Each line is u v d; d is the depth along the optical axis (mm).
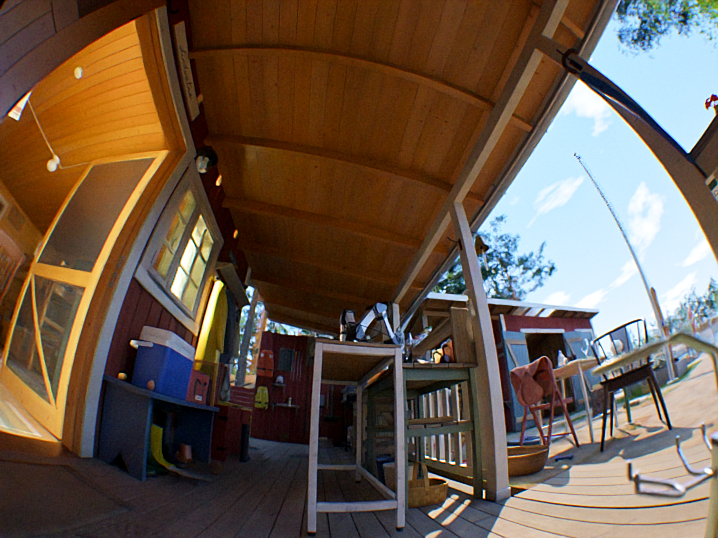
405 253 2862
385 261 3044
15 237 1386
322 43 1207
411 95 1443
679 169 280
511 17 854
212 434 1729
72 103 883
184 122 1357
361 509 780
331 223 2511
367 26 1099
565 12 677
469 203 2118
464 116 1487
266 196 2403
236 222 2798
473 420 1218
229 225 2702
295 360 4687
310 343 4887
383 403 2682
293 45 1218
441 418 1257
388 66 1223
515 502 821
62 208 1039
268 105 1594
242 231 2931
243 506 861
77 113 988
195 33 1050
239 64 1307
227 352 2212
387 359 1231
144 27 673
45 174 1274
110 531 252
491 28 953
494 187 1845
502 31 945
